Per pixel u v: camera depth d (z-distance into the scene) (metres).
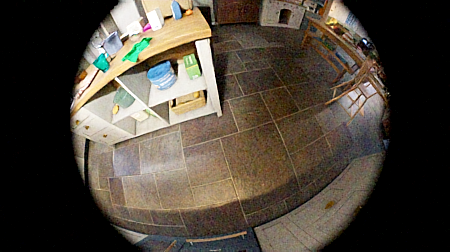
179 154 1.021
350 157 0.891
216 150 1.041
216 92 0.816
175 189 0.865
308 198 0.775
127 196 0.752
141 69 0.637
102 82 0.309
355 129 1.055
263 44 1.867
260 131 1.114
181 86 0.753
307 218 0.461
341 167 0.860
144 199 0.776
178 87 0.750
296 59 1.679
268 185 0.882
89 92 0.284
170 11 0.536
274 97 1.294
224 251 0.371
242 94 1.316
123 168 0.904
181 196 0.838
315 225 0.341
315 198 0.646
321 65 1.666
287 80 1.425
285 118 1.170
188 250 0.378
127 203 0.708
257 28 2.287
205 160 0.999
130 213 0.653
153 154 1.011
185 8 0.563
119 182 0.813
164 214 0.730
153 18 0.379
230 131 1.122
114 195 0.713
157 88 0.723
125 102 0.639
